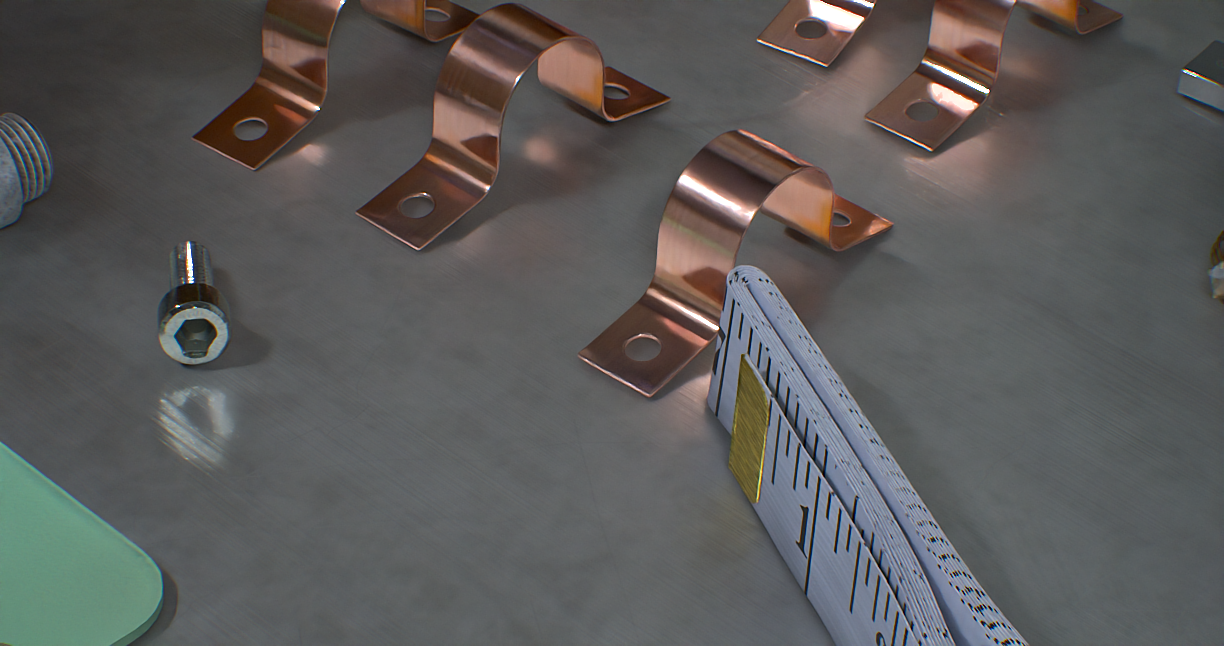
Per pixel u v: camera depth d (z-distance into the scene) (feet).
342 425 1.334
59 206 1.454
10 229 1.437
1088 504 1.315
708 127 1.533
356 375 1.362
